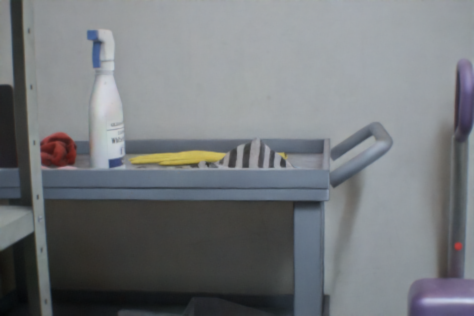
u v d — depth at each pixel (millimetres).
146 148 1520
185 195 1101
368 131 1387
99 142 1175
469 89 1250
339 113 1502
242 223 1566
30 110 945
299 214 1095
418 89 1473
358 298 1557
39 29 1559
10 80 1586
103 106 1171
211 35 1512
